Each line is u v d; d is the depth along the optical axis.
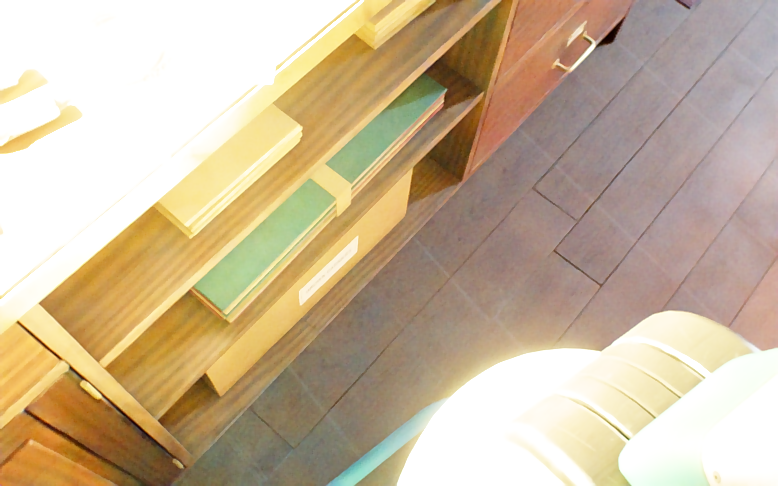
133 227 0.847
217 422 1.297
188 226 0.830
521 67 1.333
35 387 0.697
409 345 1.500
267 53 0.641
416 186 1.520
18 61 0.603
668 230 1.643
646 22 1.899
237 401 1.314
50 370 0.702
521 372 0.604
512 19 1.122
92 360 0.752
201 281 1.027
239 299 1.026
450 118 1.237
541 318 1.540
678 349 0.380
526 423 0.379
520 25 1.172
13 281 0.542
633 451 0.325
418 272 1.570
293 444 1.405
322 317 1.389
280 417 1.425
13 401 0.681
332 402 1.443
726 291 1.587
